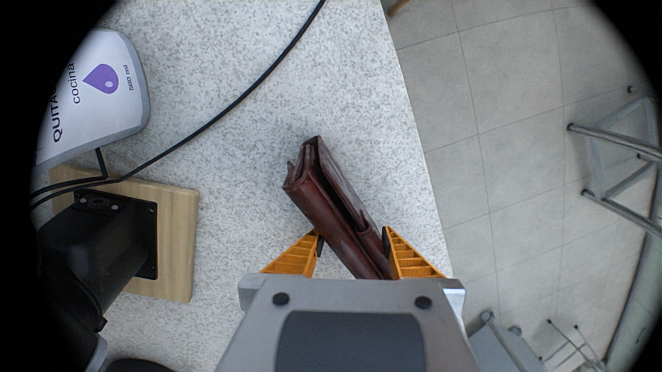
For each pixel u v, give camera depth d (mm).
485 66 1075
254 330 82
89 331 165
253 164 247
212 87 213
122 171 231
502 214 1428
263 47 205
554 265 1677
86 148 151
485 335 1665
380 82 229
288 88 222
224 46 201
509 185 1351
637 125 1294
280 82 219
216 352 353
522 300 1787
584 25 1028
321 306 95
